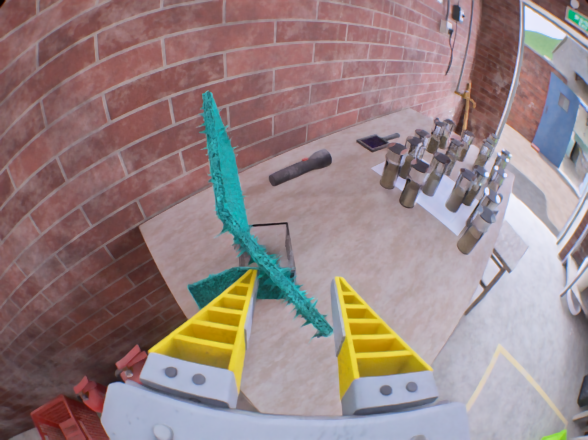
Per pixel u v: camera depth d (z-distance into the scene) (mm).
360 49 649
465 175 519
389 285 455
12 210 233
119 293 583
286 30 466
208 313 102
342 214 569
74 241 406
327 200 596
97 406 478
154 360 70
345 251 503
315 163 644
